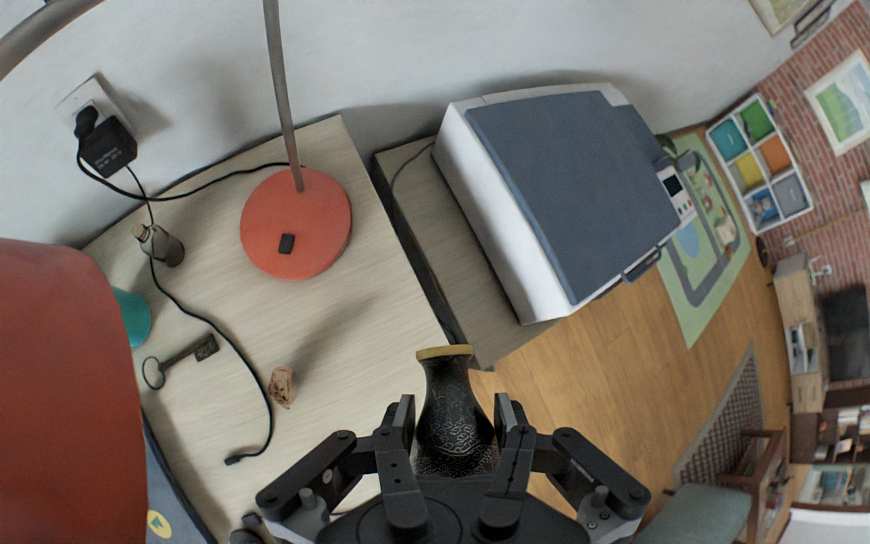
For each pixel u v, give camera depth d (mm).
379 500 87
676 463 1190
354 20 307
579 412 1169
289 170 387
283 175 384
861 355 727
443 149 563
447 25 377
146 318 303
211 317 342
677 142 1828
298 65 335
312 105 421
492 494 80
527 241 449
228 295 354
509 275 536
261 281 367
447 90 540
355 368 365
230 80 294
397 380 371
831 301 1122
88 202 271
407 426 141
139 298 303
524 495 77
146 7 137
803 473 1521
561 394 1175
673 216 497
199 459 288
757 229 1847
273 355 349
